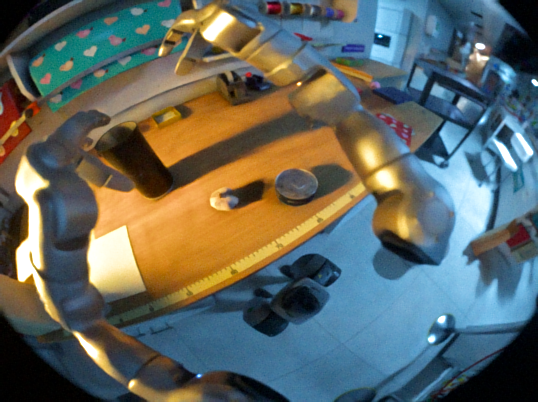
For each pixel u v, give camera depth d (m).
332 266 0.476
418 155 1.677
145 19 0.283
